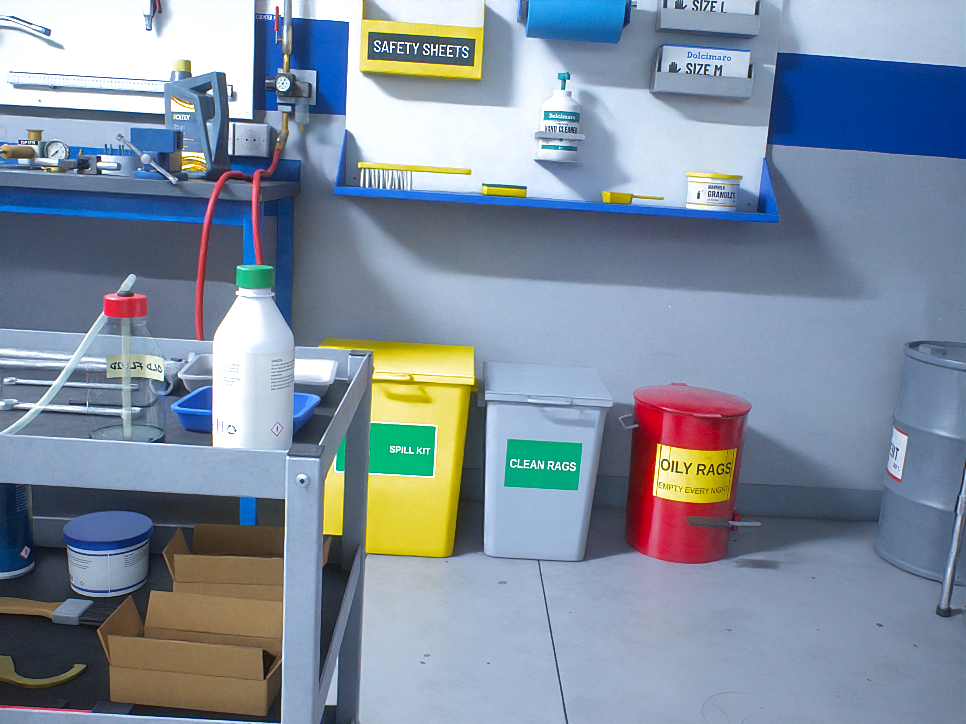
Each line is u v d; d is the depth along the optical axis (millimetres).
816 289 2709
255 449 803
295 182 2560
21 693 944
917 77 2591
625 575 2362
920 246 2688
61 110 2572
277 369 840
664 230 2667
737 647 2031
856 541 2688
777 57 2574
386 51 2468
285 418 859
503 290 2695
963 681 1942
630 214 2656
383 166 2493
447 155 2599
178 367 1143
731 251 2682
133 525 1189
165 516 2541
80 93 2533
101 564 1144
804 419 2789
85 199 2168
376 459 2321
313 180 2622
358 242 2660
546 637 2022
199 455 802
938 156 2636
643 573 2381
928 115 2613
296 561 819
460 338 2722
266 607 1017
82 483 806
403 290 2690
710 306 2714
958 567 2417
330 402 1128
